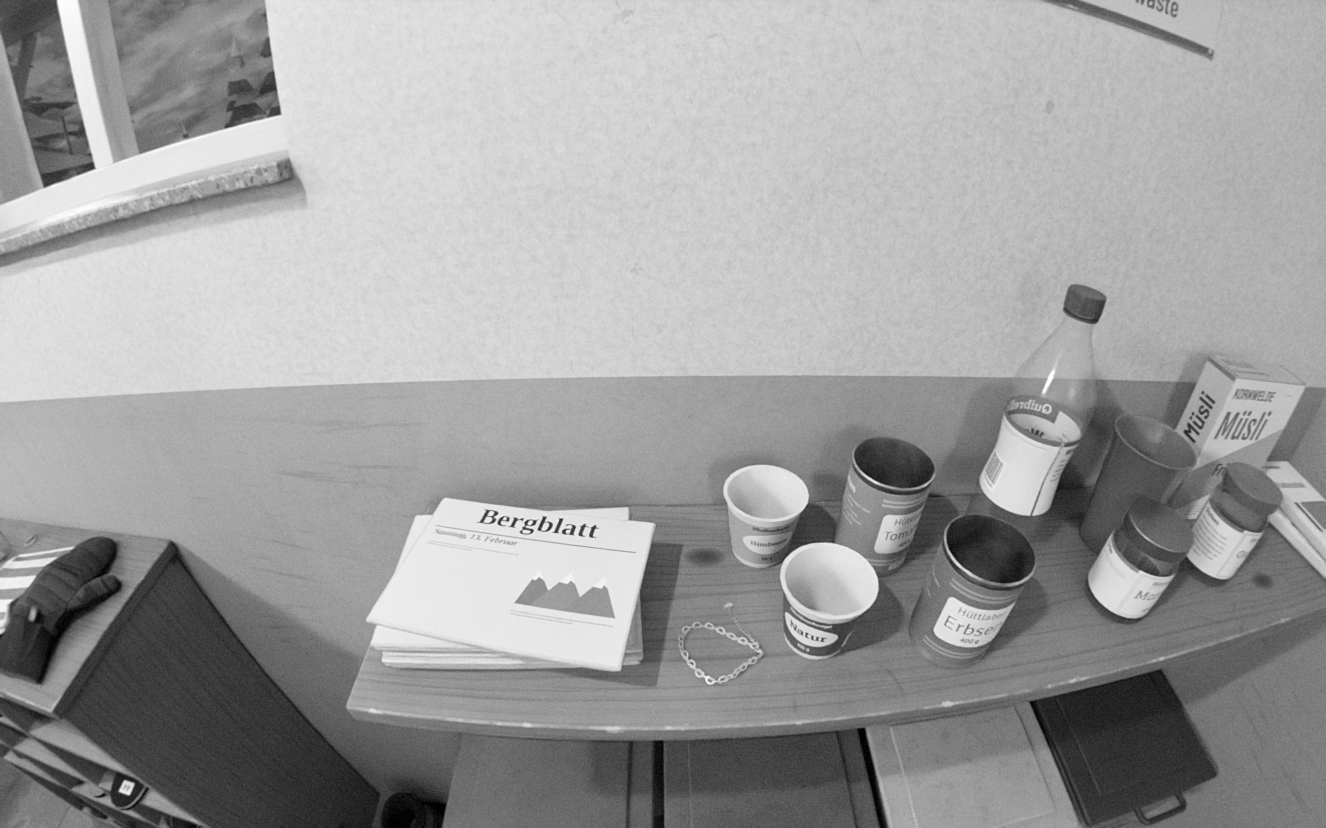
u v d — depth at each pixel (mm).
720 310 468
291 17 311
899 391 518
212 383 484
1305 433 575
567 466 556
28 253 375
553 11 333
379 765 1011
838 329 481
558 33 342
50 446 520
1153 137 373
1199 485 509
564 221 421
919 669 414
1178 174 390
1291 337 485
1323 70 309
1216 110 351
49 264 386
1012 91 363
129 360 460
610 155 394
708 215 423
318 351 472
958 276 453
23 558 529
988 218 423
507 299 456
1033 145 387
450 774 1015
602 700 397
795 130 387
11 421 493
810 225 429
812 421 534
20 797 820
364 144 374
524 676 411
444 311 458
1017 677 399
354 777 1026
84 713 421
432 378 494
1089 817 635
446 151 384
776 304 467
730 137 389
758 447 549
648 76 363
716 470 564
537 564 447
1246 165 376
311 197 393
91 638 458
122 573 550
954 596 379
